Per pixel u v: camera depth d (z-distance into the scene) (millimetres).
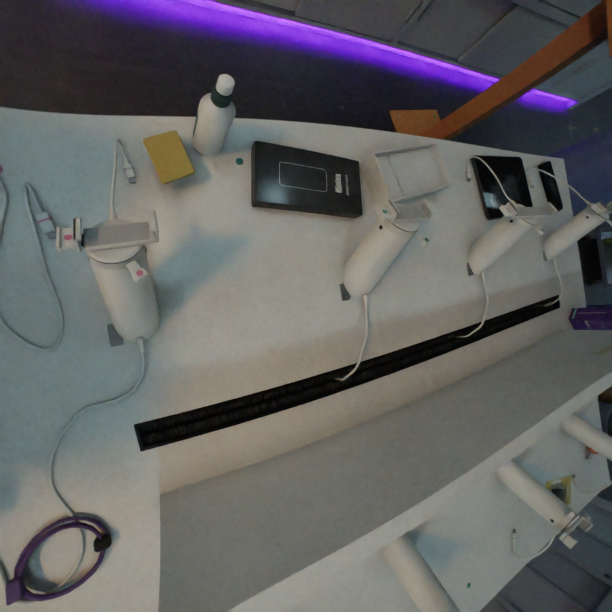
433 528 596
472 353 657
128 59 1199
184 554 278
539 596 1693
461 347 642
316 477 386
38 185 351
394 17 1511
